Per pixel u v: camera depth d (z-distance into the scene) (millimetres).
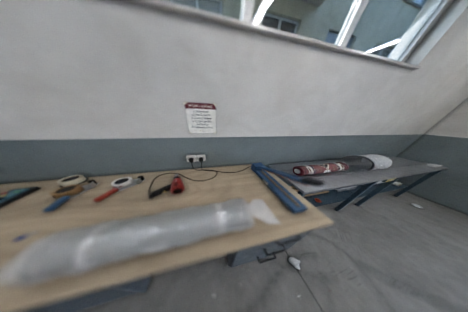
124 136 728
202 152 941
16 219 496
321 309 664
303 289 738
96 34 467
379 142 1486
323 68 756
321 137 1167
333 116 1031
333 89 866
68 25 439
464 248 1014
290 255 919
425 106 1250
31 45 447
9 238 422
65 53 478
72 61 495
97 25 454
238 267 835
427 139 1601
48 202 593
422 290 752
